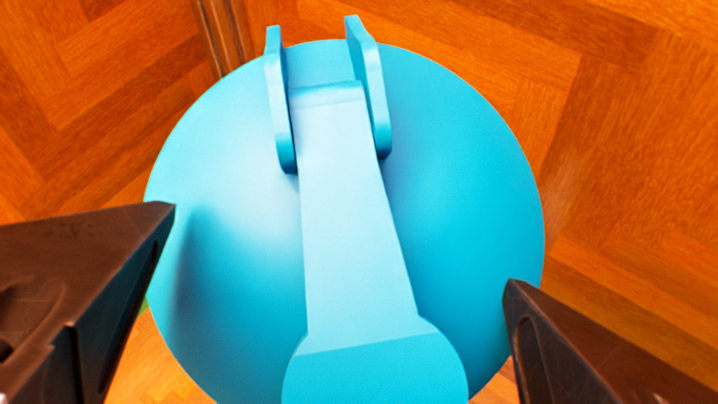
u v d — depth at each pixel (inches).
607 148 15.20
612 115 14.32
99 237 3.16
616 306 19.95
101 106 20.24
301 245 4.23
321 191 3.81
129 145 22.41
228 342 4.43
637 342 20.63
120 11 18.86
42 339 2.07
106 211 3.59
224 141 4.53
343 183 3.83
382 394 3.55
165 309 4.63
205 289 4.41
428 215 4.36
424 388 3.57
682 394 3.18
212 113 4.70
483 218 4.55
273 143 4.41
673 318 18.30
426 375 3.58
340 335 3.57
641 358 3.59
